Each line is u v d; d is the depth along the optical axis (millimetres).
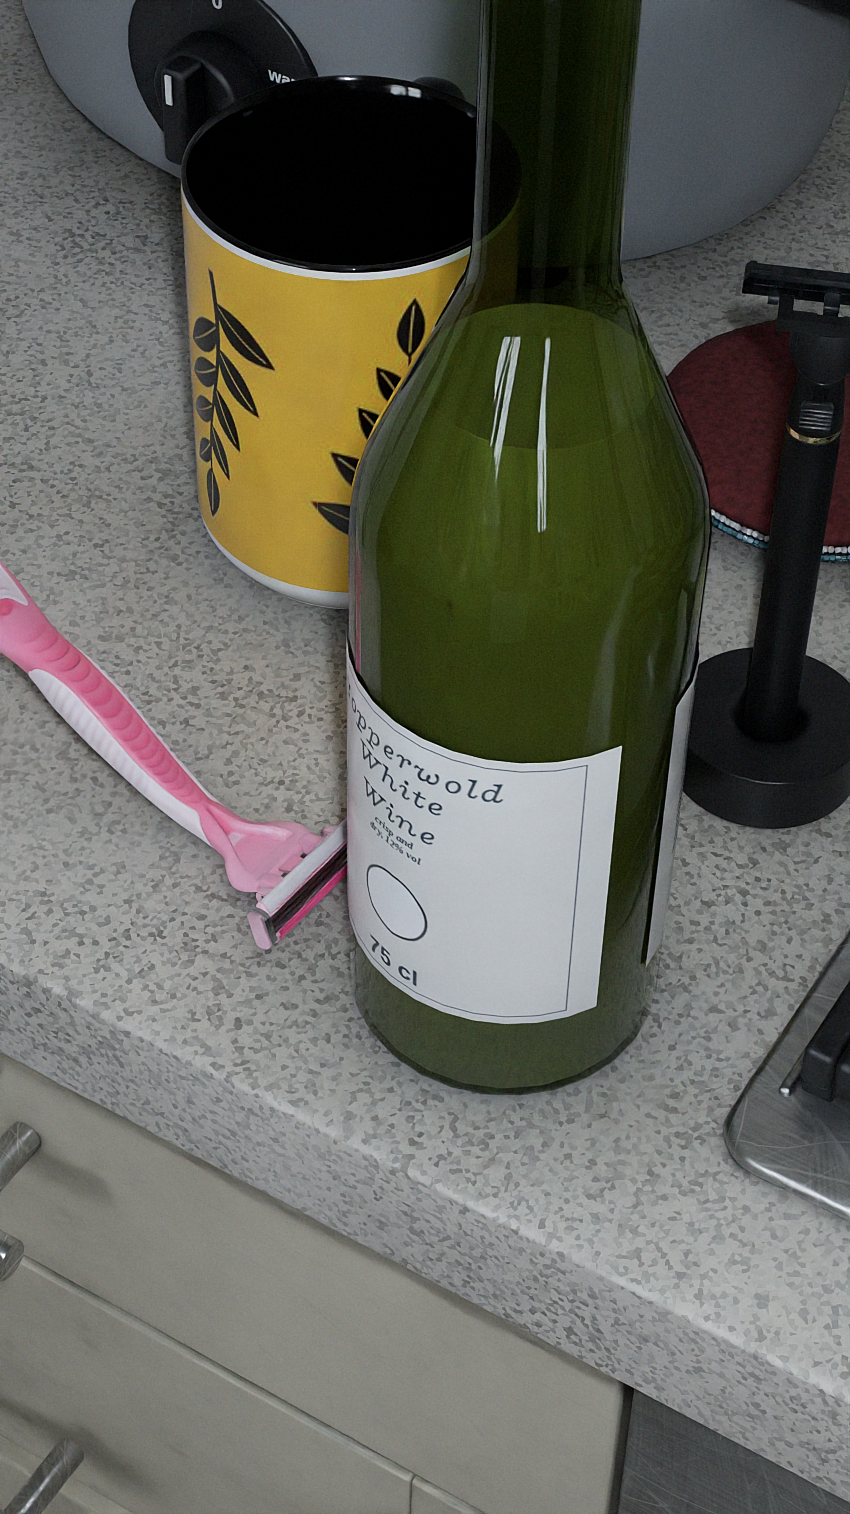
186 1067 653
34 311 848
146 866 691
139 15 832
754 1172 627
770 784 691
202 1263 761
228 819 693
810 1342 599
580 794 569
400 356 688
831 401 628
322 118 729
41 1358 861
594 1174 629
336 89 726
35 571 766
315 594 744
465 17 780
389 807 587
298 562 738
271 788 711
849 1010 630
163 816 703
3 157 905
